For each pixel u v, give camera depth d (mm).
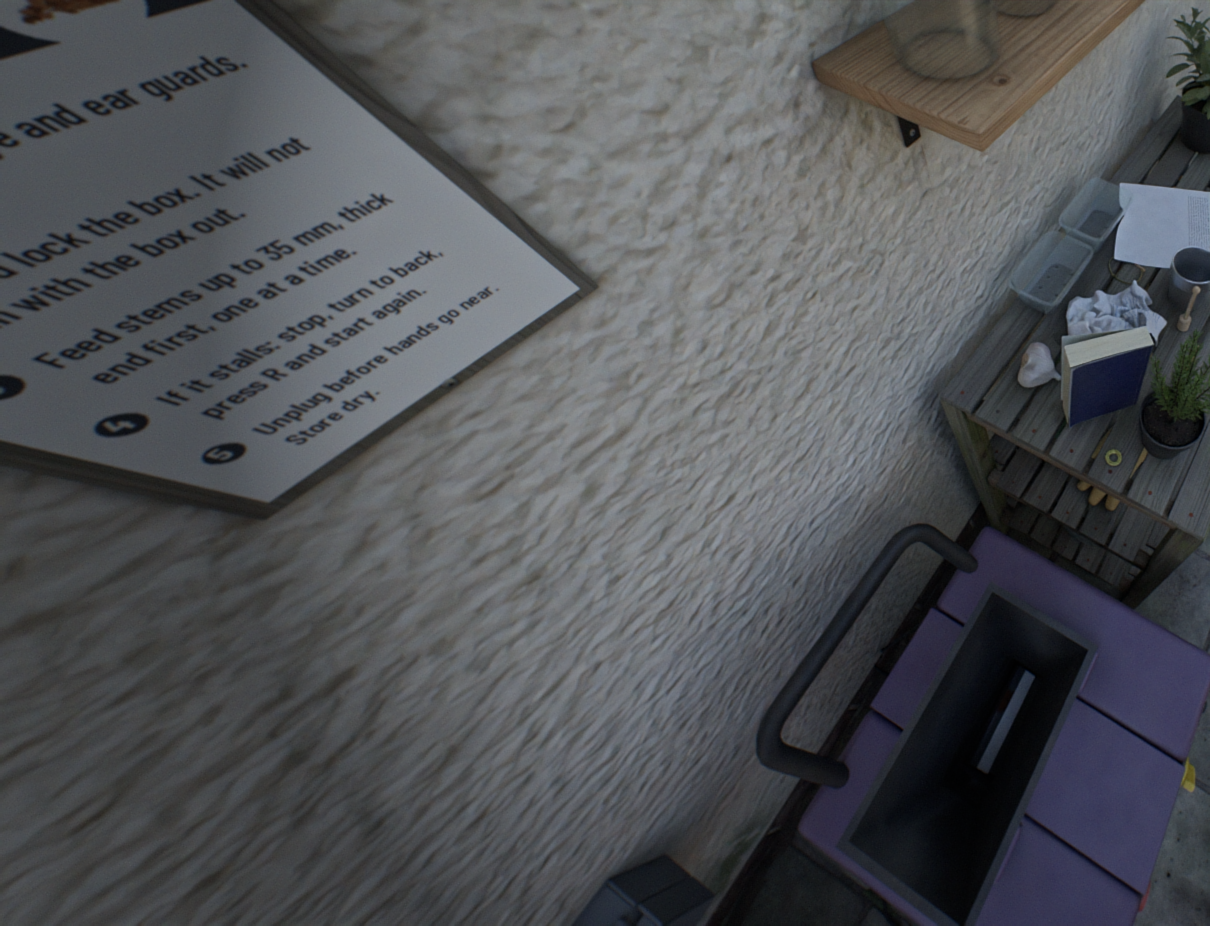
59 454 202
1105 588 1448
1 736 220
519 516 369
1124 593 1433
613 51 307
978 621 530
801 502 667
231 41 198
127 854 267
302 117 219
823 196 492
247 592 267
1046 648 561
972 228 763
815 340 565
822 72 423
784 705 589
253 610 271
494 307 302
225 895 310
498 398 328
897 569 1064
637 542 468
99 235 191
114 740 248
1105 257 990
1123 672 728
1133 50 1034
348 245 244
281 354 240
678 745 649
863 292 603
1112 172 1236
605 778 557
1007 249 899
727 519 559
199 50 194
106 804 254
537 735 458
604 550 441
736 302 455
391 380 276
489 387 322
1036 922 589
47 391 195
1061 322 899
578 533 414
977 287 857
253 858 315
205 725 273
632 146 336
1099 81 950
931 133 593
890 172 560
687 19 334
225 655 269
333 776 334
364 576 306
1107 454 774
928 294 731
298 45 212
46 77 173
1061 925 590
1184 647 752
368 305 258
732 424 509
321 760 325
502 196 290
